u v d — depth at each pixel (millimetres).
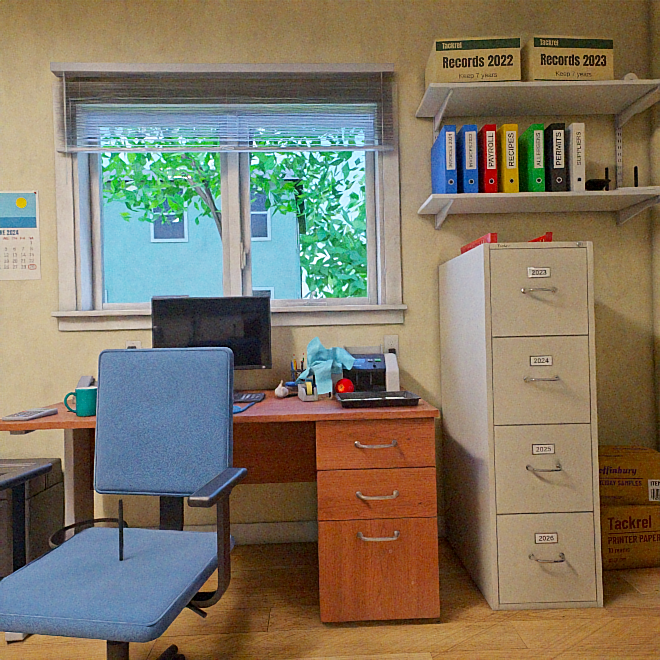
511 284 1745
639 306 2400
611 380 2395
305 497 2341
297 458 2177
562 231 2386
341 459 1643
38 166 2296
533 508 1748
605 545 2011
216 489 1076
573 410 1753
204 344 2138
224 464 1376
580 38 2104
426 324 2362
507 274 1745
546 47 2087
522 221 2379
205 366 1403
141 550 1242
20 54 2294
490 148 2077
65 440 2003
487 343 1742
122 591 1043
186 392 1411
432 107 2250
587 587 1754
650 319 2402
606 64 2116
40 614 1000
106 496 2307
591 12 2392
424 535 1653
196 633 1652
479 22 2372
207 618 1736
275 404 1839
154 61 2316
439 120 2273
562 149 2087
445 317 2256
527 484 1747
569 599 1752
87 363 2304
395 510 1649
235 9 2330
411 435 1652
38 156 2296
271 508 2335
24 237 2292
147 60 2315
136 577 1106
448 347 2217
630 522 2023
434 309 2364
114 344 2308
